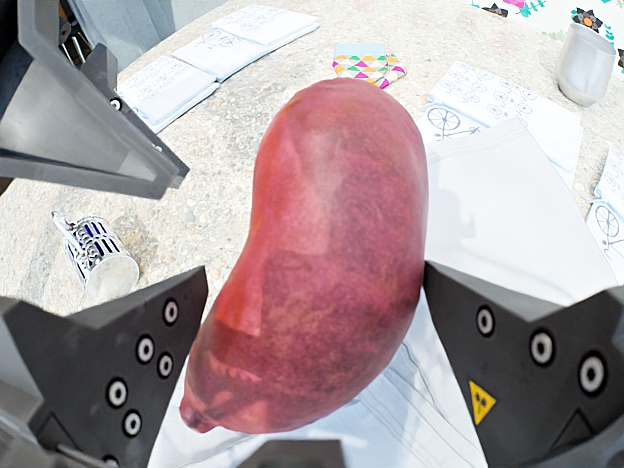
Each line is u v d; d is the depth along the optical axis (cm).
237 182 33.3
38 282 31.0
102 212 34.5
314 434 20.5
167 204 33.3
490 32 43.7
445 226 27.4
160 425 7.6
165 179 8.6
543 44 41.6
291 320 8.7
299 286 8.8
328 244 8.8
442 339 9.4
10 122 6.2
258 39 45.7
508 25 45.2
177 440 21.1
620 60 33.5
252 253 9.8
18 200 40.2
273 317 8.9
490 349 6.9
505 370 6.2
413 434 18.8
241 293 9.6
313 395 9.0
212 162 35.3
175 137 38.7
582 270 22.1
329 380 9.0
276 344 8.8
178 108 40.1
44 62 5.5
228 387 9.6
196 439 21.2
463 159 29.2
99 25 117.2
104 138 7.7
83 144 7.5
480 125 32.2
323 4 53.7
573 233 23.8
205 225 31.2
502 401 6.2
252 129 37.0
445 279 9.2
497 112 32.0
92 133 7.5
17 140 6.5
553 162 28.2
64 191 38.1
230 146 36.1
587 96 30.3
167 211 32.8
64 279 30.6
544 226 24.5
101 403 5.5
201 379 10.4
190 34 55.6
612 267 21.6
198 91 40.9
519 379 5.7
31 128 6.6
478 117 31.6
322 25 48.6
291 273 8.9
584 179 27.7
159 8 125.8
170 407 22.6
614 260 21.8
